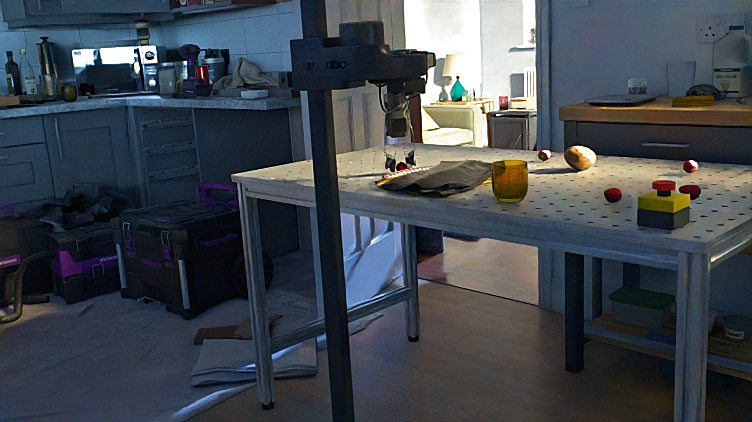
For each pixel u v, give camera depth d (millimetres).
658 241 1291
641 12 2576
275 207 4071
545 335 2819
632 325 2531
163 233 3214
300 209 4166
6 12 4108
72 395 2534
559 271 3020
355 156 2439
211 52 4453
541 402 2306
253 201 2227
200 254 3251
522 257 3834
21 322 3285
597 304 2808
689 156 2073
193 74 3777
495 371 2540
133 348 2903
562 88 2849
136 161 4171
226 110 3780
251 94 3303
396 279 3598
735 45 2271
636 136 2171
